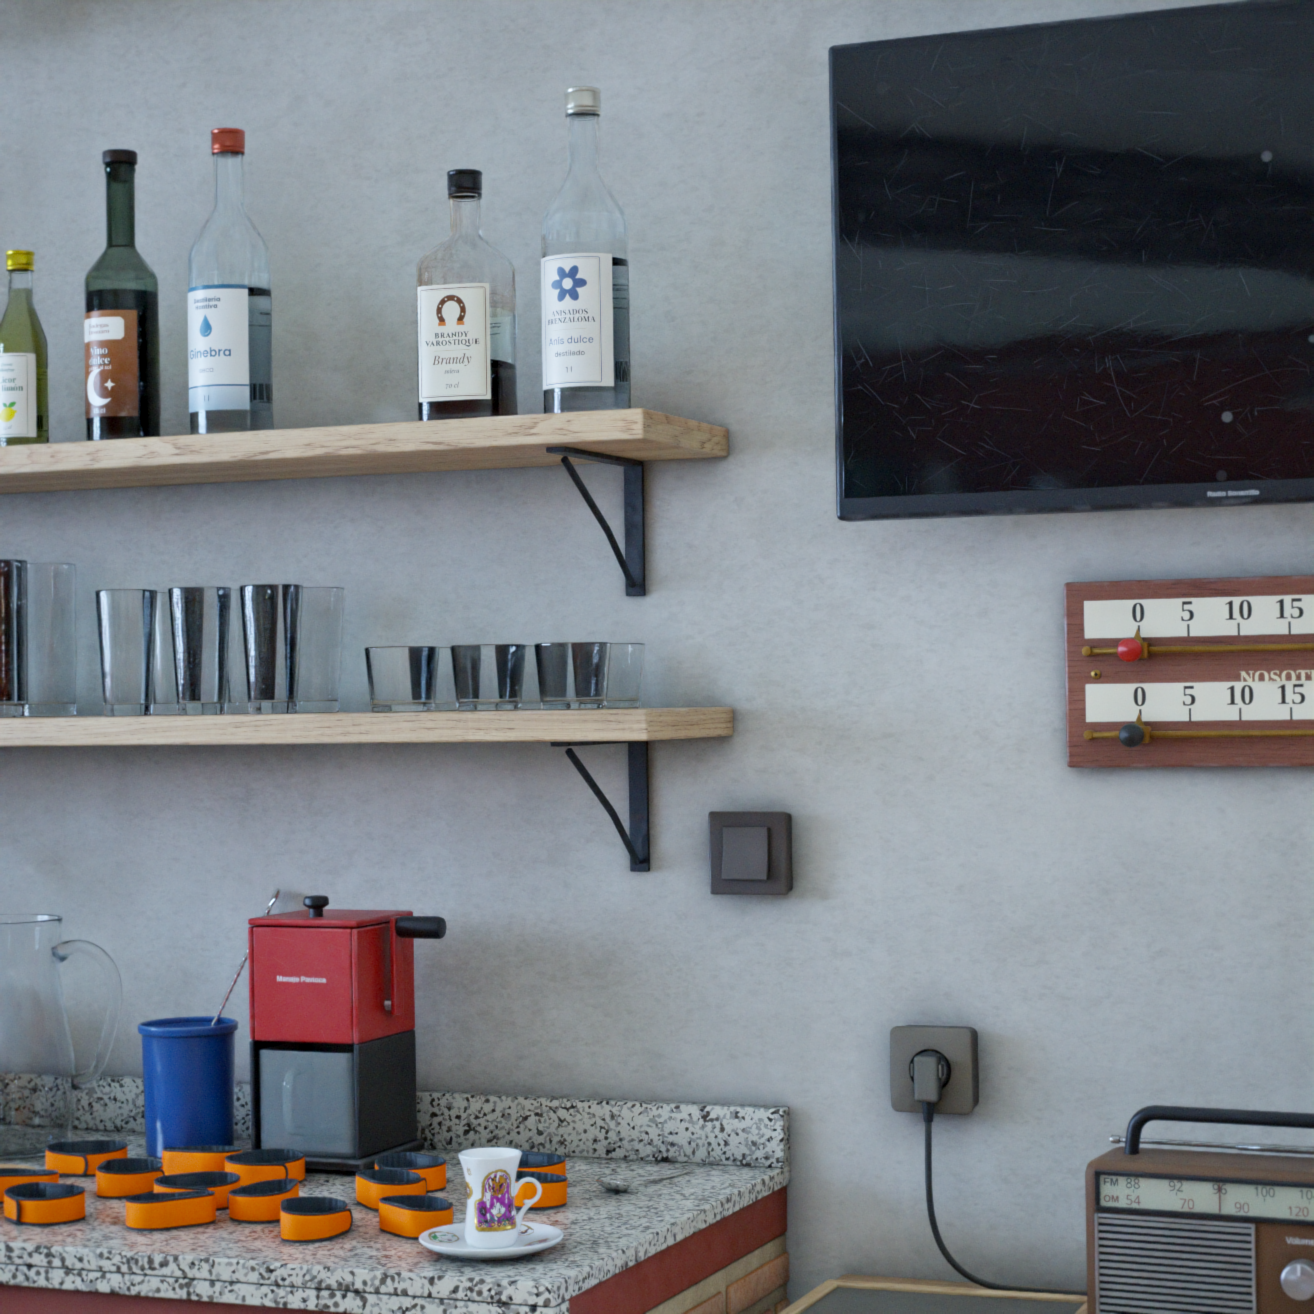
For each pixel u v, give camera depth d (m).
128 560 2.876
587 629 2.674
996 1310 2.370
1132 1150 2.296
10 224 2.935
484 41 2.720
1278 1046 2.416
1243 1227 2.213
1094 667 2.461
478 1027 2.717
